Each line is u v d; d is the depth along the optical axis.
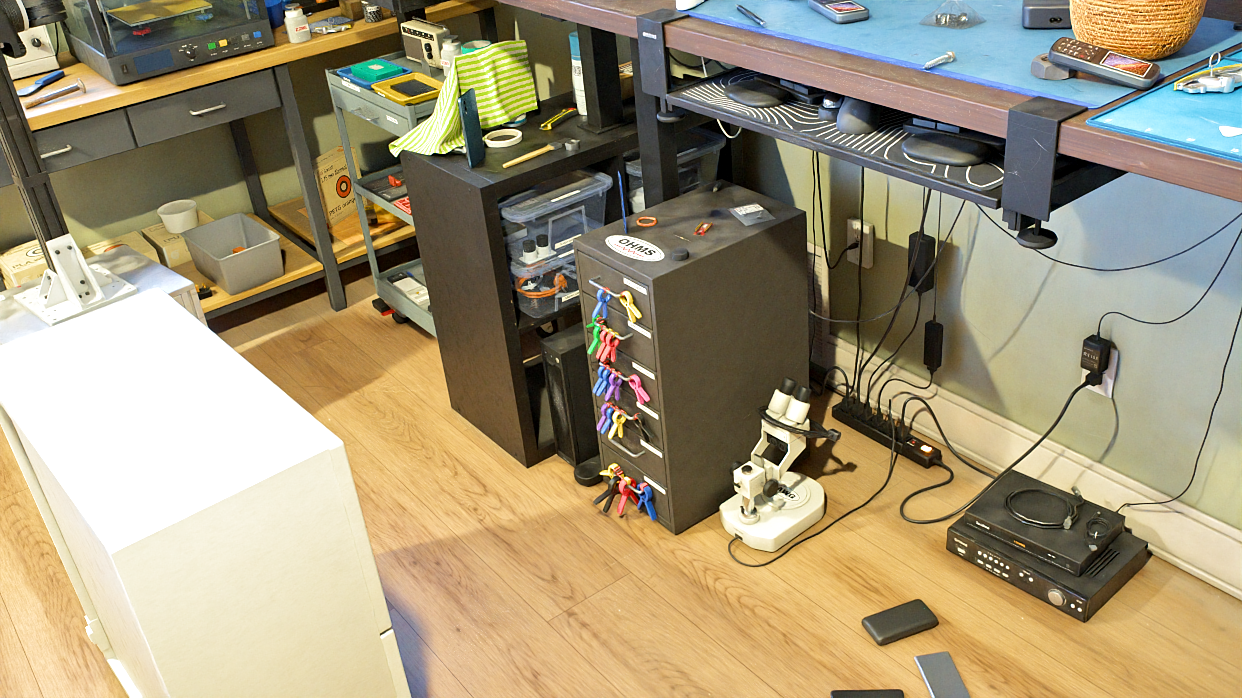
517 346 2.726
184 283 2.911
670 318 2.343
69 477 1.689
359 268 3.999
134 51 3.102
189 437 1.752
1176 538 2.364
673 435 2.478
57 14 2.635
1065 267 2.351
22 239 3.663
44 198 2.755
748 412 2.605
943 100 1.479
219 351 1.979
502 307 2.657
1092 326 2.352
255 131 3.996
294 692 1.807
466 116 2.555
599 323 2.482
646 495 2.606
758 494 2.641
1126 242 2.214
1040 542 2.330
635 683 2.244
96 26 3.022
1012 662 2.201
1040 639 2.244
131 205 3.831
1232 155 1.215
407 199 3.247
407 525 2.738
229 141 3.953
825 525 2.595
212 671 1.693
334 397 3.273
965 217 2.515
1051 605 2.311
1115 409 2.384
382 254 3.765
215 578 1.642
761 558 2.521
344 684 1.869
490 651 2.356
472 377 2.954
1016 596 2.350
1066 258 2.340
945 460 2.759
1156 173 1.277
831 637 2.300
